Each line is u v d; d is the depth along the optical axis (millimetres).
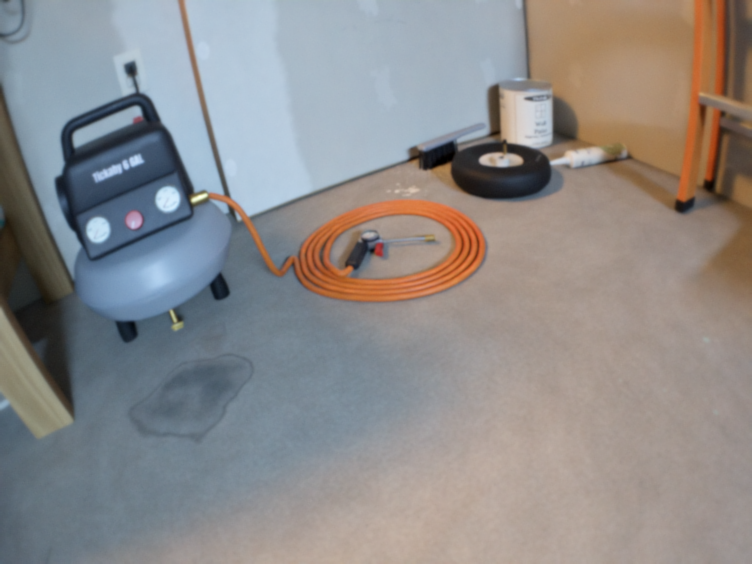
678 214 945
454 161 1140
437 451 557
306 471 555
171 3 894
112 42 862
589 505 455
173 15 913
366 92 1182
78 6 768
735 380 542
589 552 407
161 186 699
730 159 939
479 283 829
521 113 1290
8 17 672
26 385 575
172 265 723
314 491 529
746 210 929
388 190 1203
